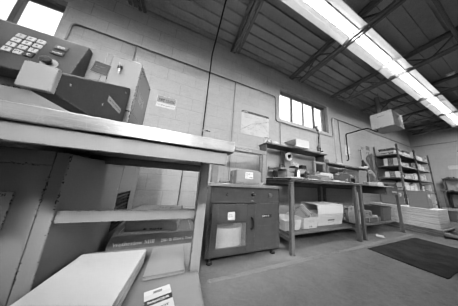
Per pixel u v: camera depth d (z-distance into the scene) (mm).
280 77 2962
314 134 3096
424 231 2527
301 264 1316
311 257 1456
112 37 1773
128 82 802
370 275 1203
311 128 3090
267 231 1473
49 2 1632
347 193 3221
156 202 1670
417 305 904
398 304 905
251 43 2428
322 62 2329
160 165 770
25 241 395
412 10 1832
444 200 4499
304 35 2245
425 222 2569
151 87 1871
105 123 296
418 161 4222
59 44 668
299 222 1765
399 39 2164
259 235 1428
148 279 467
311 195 2737
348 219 2503
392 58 2238
